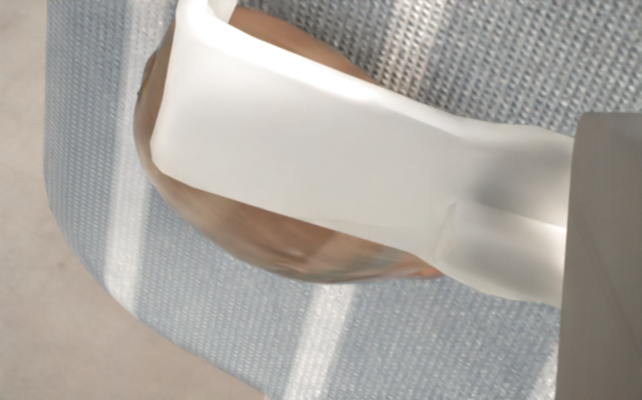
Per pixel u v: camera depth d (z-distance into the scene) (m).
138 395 0.464
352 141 0.105
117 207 0.222
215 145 0.110
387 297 0.205
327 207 0.112
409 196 0.109
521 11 0.159
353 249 0.167
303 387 0.232
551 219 0.107
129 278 0.235
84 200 0.225
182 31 0.102
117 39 0.195
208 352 0.239
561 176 0.102
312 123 0.105
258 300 0.221
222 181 0.113
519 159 0.102
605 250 0.079
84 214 0.228
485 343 0.202
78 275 0.488
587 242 0.085
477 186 0.106
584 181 0.086
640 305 0.070
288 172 0.110
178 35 0.104
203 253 0.220
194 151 0.111
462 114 0.174
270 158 0.109
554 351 0.196
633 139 0.072
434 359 0.210
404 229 0.112
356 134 0.105
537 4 0.157
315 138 0.106
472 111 0.173
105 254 0.233
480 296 0.195
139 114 0.169
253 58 0.101
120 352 0.472
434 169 0.106
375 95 0.102
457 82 0.170
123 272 0.234
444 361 0.209
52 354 0.468
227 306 0.227
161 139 0.113
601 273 0.080
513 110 0.169
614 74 0.158
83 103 0.208
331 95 0.102
